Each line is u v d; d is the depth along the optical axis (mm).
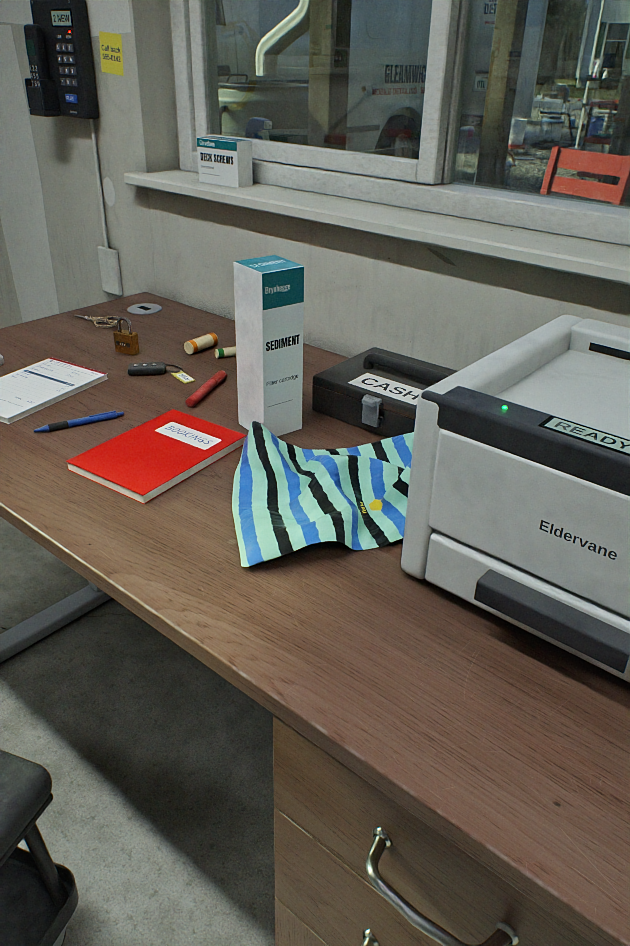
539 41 7144
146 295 1726
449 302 1225
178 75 1562
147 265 1720
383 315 1325
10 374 1271
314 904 815
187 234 1588
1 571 1996
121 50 1507
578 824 564
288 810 773
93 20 1532
